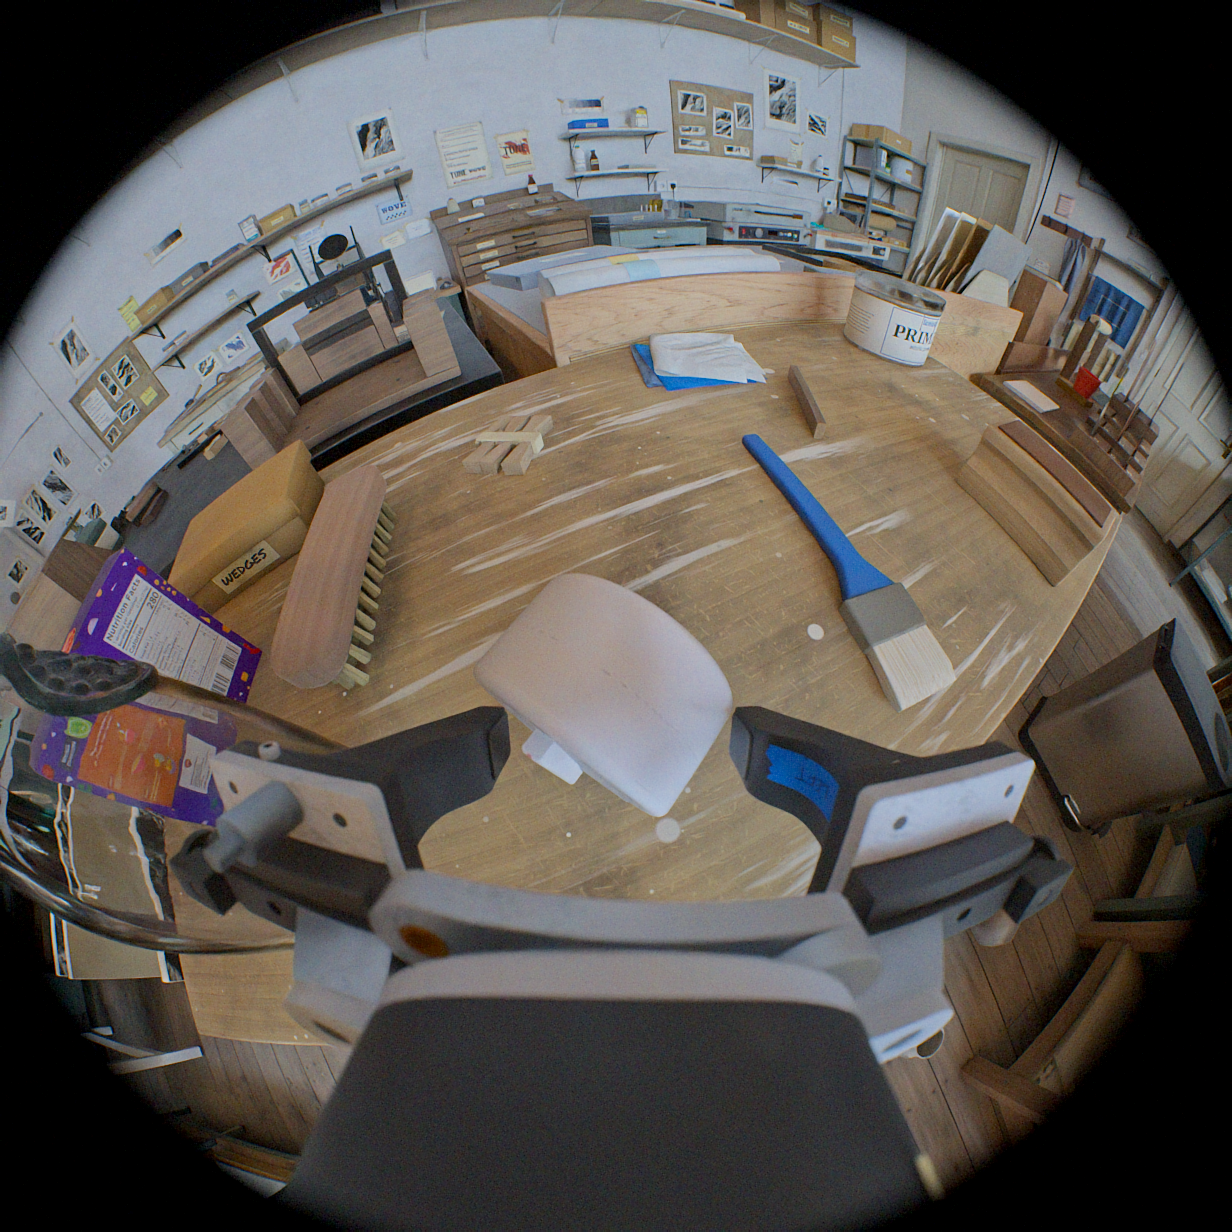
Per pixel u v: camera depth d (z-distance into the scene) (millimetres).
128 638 115
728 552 218
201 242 802
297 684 168
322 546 202
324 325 372
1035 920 538
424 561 242
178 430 1229
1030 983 431
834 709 166
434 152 1097
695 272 428
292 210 937
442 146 1081
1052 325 595
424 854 152
